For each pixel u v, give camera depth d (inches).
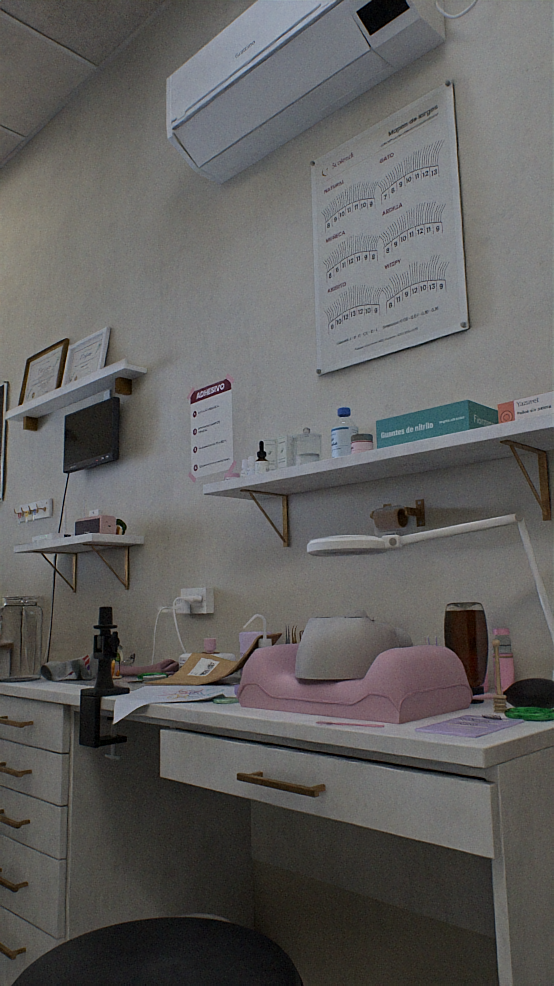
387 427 59.25
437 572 61.31
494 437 50.99
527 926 34.37
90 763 61.81
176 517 87.67
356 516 68.09
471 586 58.94
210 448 84.25
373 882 62.34
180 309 91.41
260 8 72.99
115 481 98.04
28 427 114.71
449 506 61.13
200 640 82.22
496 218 60.72
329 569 69.77
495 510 58.12
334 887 65.58
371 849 62.82
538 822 36.36
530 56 60.00
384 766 38.17
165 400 91.73
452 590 60.13
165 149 97.55
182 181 93.95
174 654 85.29
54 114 122.35
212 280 87.35
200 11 94.95
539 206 58.07
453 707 44.99
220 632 79.96
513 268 59.14
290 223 78.60
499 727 38.00
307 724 41.38
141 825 64.50
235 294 84.01
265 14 72.33
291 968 33.71
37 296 120.52
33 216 124.74
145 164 100.76
